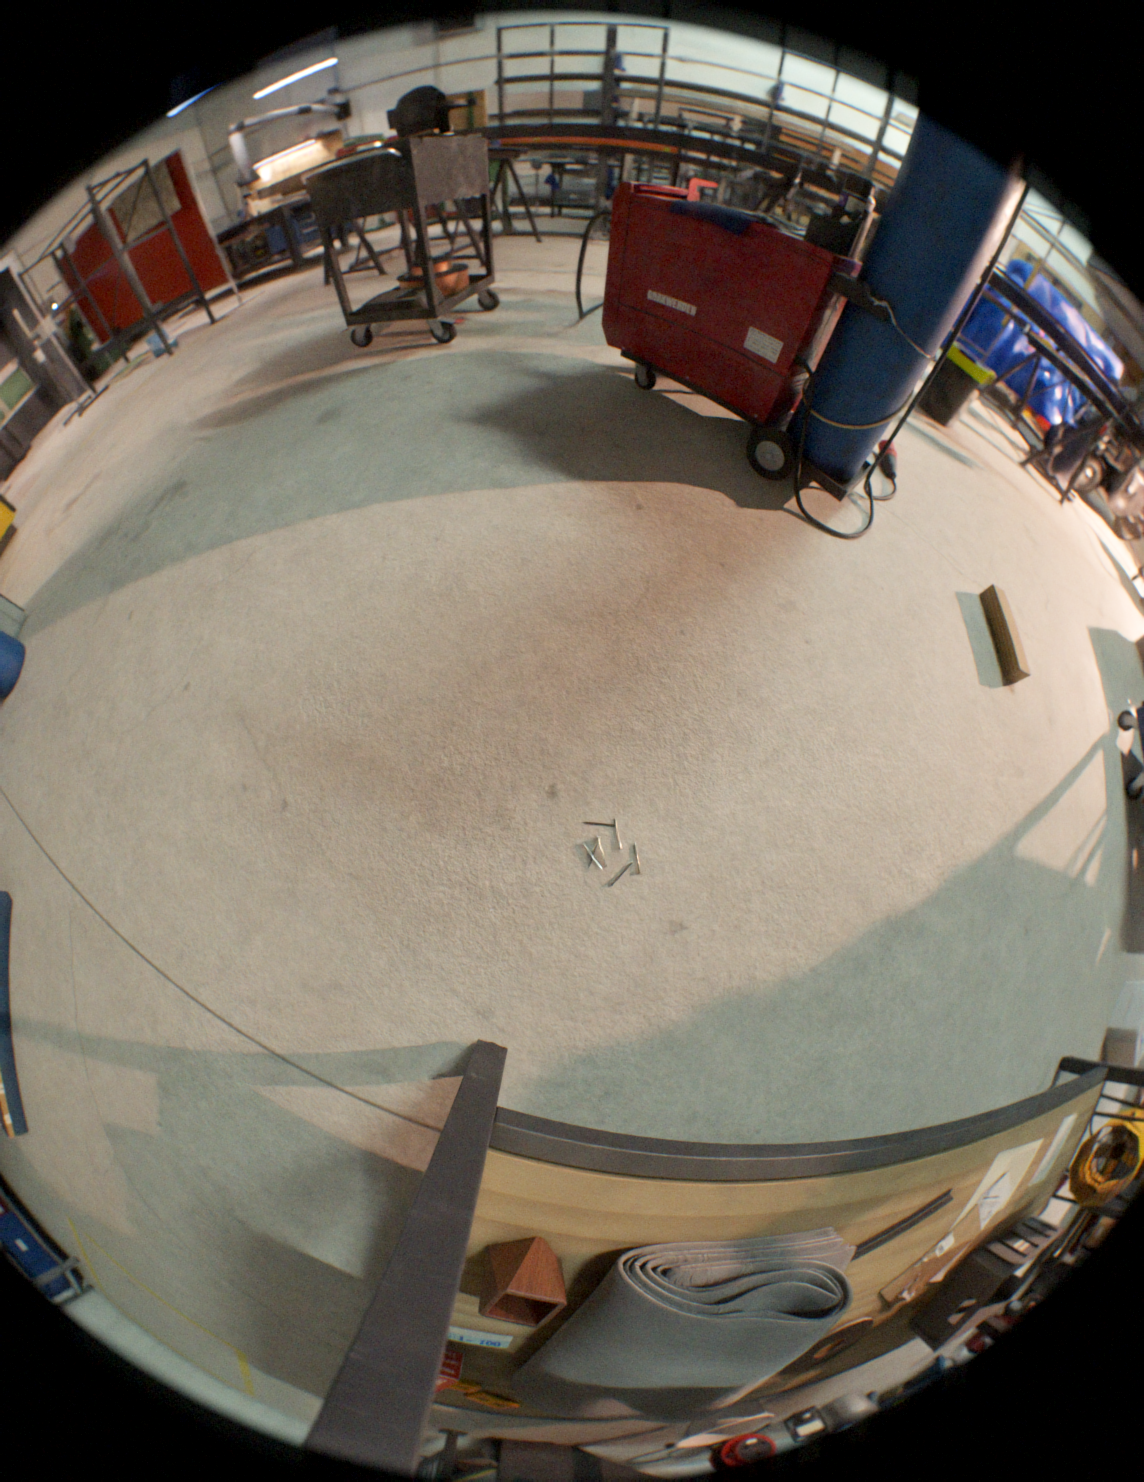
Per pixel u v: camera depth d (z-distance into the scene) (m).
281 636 0.760
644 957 0.615
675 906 0.636
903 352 0.417
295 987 0.587
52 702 0.727
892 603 0.806
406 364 1.061
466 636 0.756
